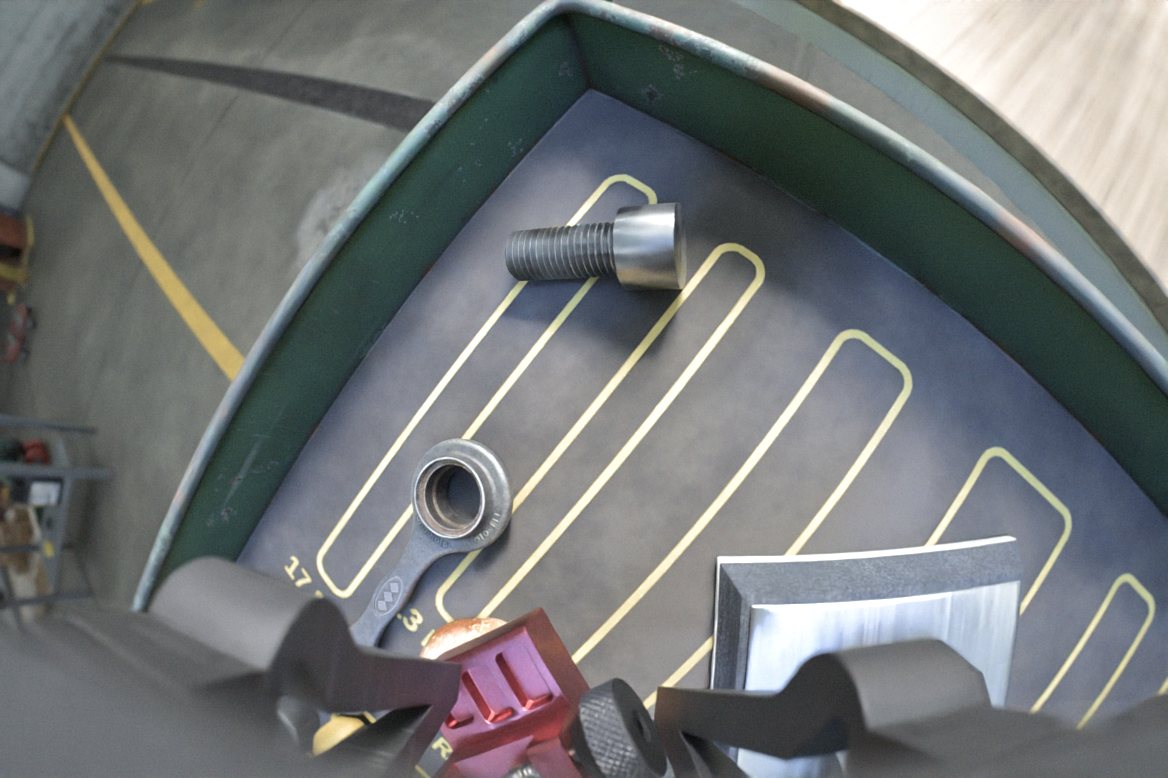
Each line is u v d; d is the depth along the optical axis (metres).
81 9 3.187
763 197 0.164
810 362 0.148
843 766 0.086
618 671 0.140
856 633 0.108
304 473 0.187
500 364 0.175
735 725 0.059
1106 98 0.127
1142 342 0.075
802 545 0.136
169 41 2.580
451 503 0.168
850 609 0.110
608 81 0.181
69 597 1.286
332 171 1.404
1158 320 0.119
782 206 0.162
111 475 1.457
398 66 1.455
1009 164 0.156
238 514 0.175
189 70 2.160
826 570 0.123
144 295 1.639
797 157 0.142
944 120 0.174
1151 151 0.116
